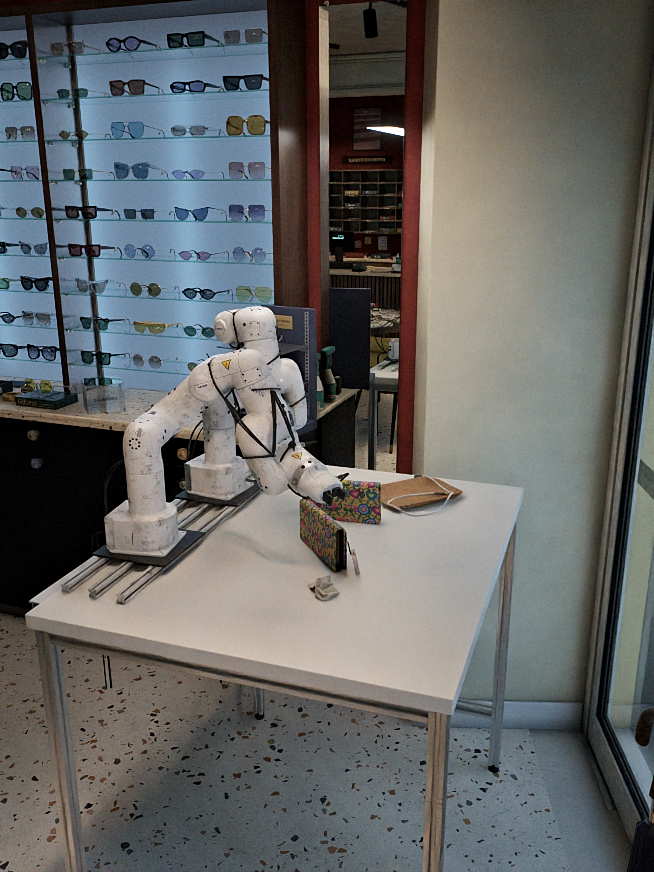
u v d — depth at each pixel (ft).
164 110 9.179
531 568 8.023
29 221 10.238
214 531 6.210
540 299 7.231
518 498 6.871
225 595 5.234
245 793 7.636
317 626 4.864
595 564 7.986
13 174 10.123
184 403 5.772
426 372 7.473
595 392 7.468
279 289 8.611
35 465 9.565
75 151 9.603
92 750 8.219
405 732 8.492
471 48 6.640
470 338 7.357
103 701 9.004
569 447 7.635
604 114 6.755
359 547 5.934
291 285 8.830
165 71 9.044
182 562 5.695
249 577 5.476
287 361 6.173
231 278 9.480
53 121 9.197
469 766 7.993
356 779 7.817
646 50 6.600
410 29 8.143
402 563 5.681
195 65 8.903
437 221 7.060
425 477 7.193
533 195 6.968
